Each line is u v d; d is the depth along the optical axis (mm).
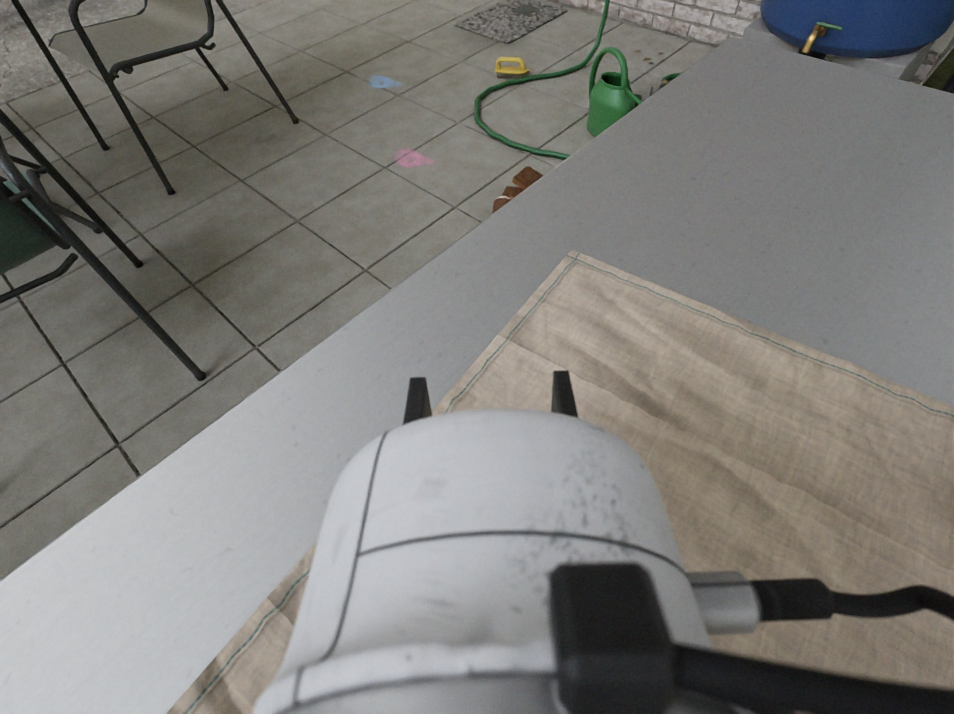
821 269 302
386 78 2411
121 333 1527
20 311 1610
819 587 93
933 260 301
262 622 204
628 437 244
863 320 278
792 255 311
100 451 1288
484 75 2374
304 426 259
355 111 2245
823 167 361
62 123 2340
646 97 2166
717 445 238
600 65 2362
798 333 275
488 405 259
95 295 1633
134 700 192
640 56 2394
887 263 302
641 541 86
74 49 1794
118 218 1875
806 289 294
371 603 75
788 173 359
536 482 88
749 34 1669
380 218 1782
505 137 2010
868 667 184
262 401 270
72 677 198
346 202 1849
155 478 247
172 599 213
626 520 87
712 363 266
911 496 219
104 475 1247
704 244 321
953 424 238
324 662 61
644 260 316
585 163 381
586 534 82
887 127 386
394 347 286
